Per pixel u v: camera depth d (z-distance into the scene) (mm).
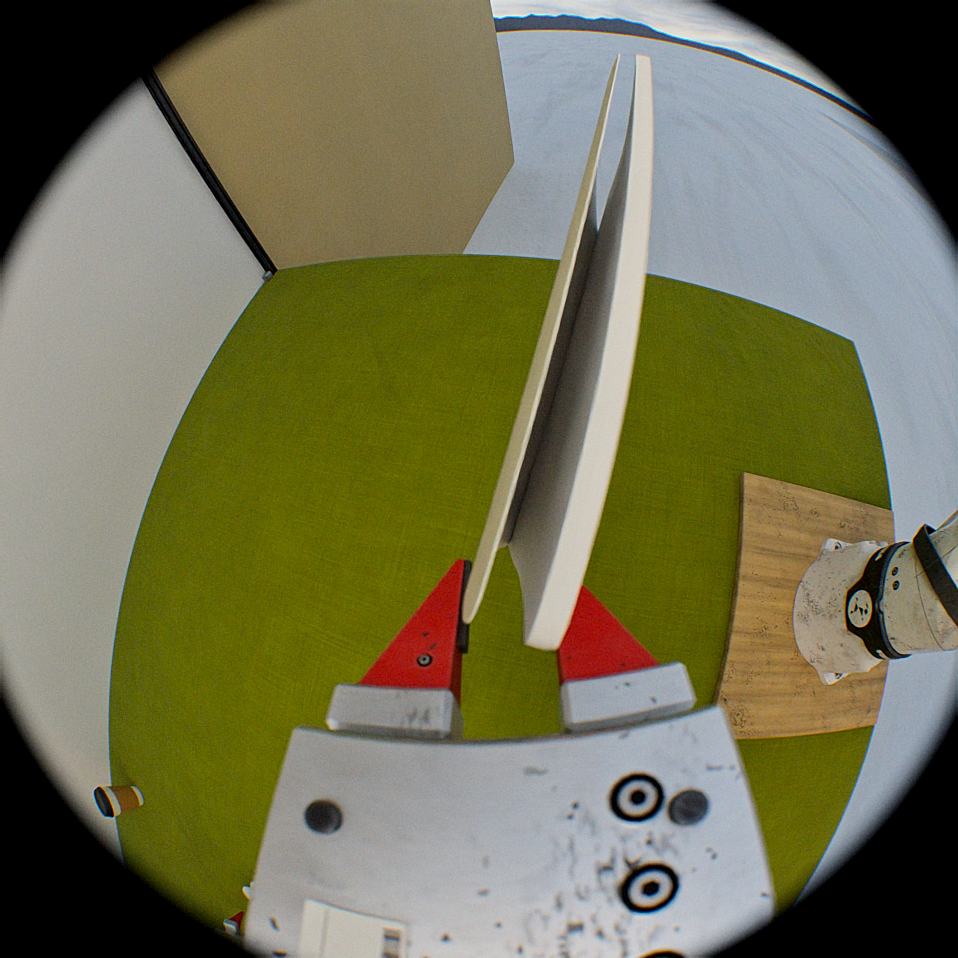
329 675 385
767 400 429
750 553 353
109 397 412
